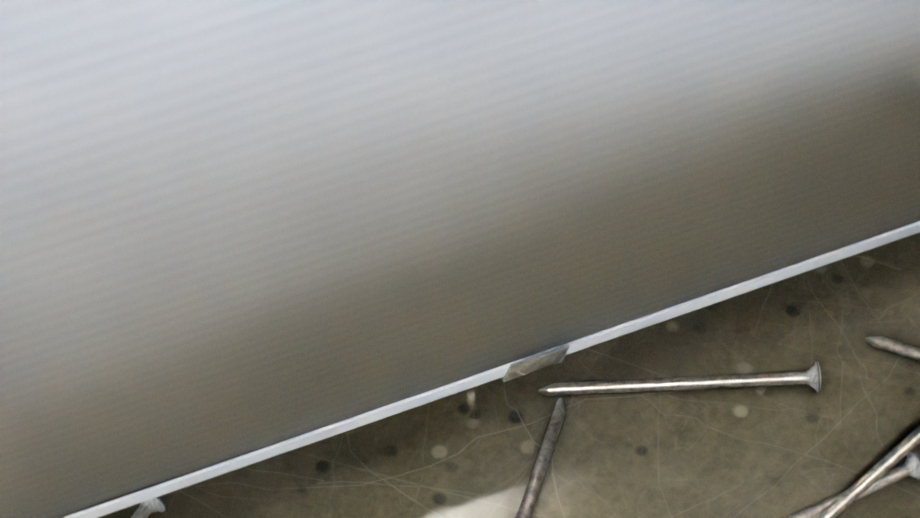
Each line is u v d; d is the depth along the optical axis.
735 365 0.611
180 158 0.350
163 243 0.381
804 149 0.473
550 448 0.593
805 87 0.434
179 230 0.379
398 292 0.458
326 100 0.350
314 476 0.592
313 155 0.370
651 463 0.593
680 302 0.554
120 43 0.305
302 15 0.318
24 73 0.302
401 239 0.427
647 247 0.497
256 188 0.374
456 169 0.402
